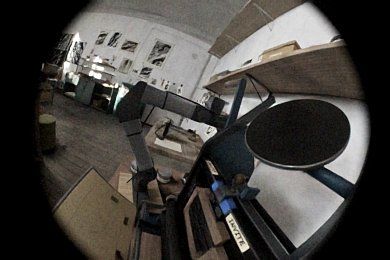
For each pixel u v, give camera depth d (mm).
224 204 132
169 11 2272
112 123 2511
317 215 190
